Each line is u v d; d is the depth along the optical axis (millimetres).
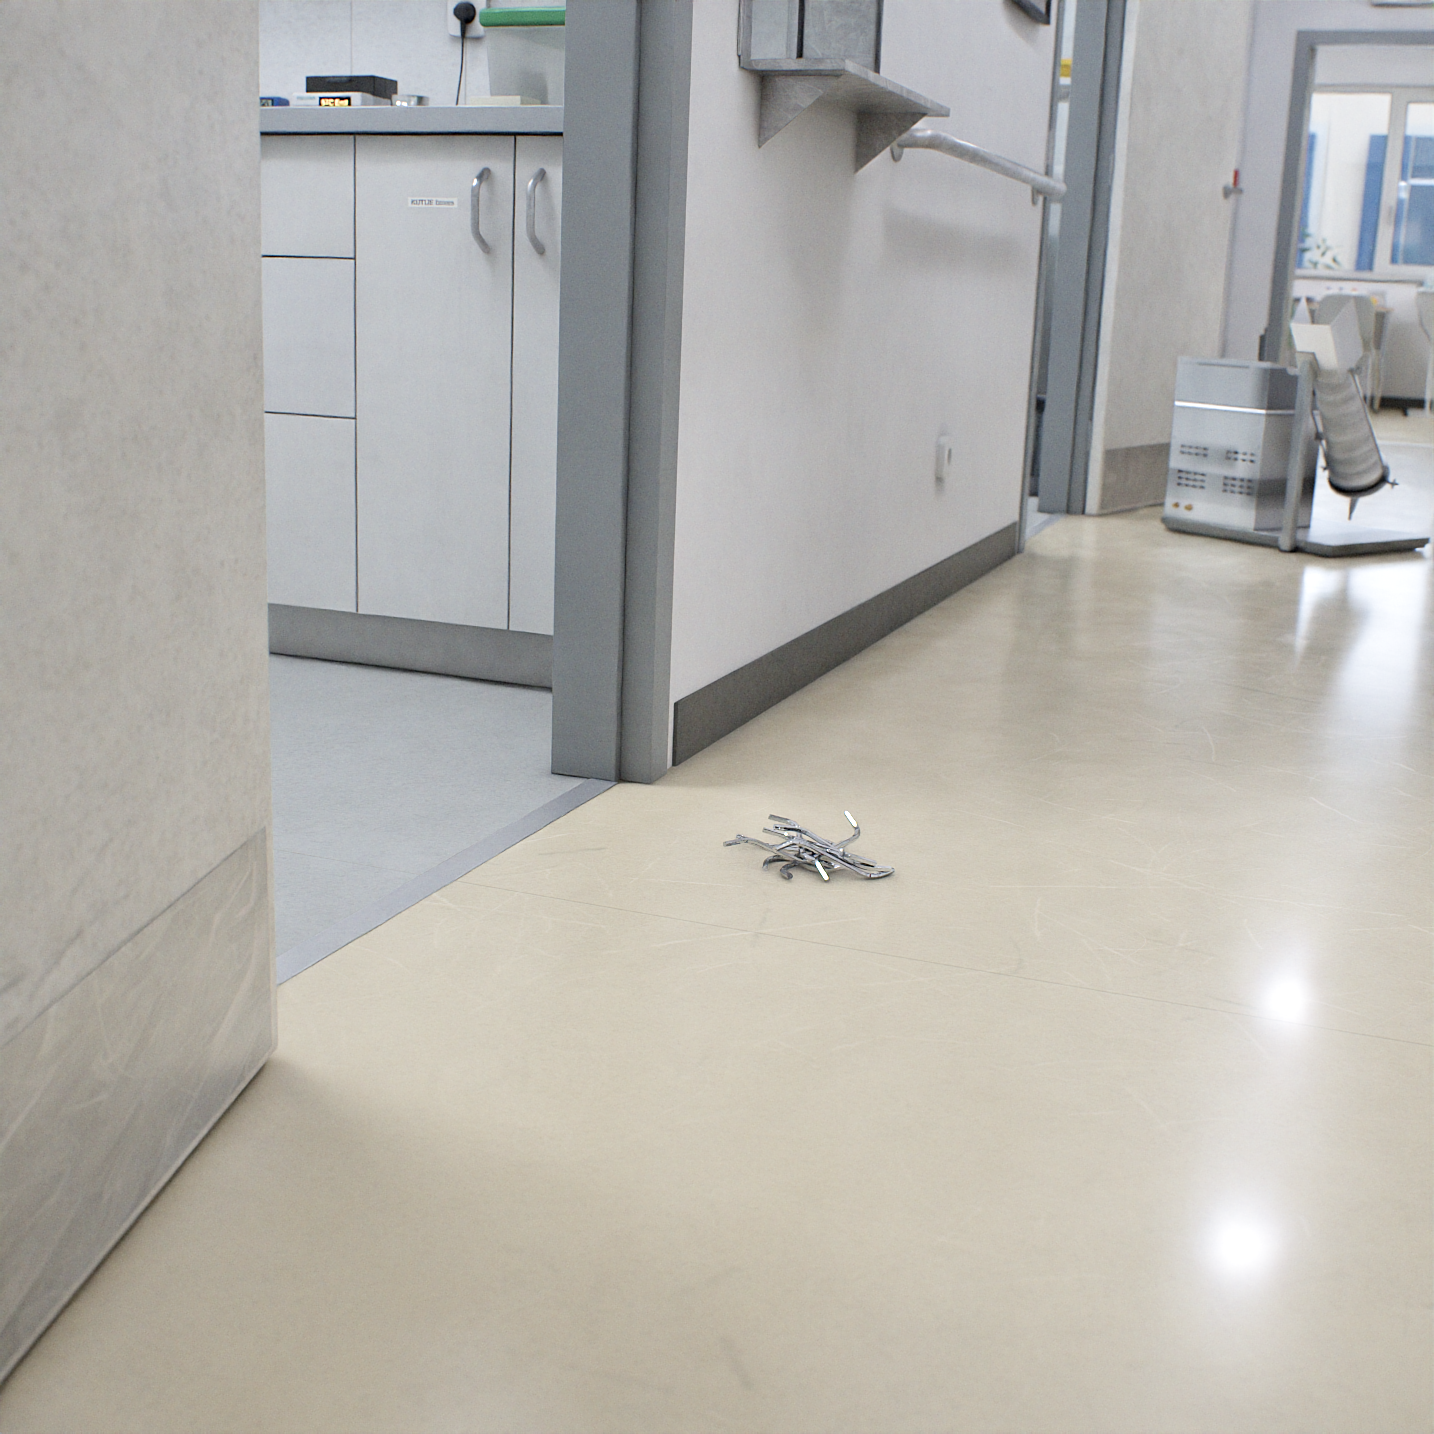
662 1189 1277
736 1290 1150
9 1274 1003
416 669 2927
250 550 1329
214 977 1304
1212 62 5616
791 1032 1559
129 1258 1154
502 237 2645
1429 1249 1230
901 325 3257
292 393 2832
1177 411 5121
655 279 2169
